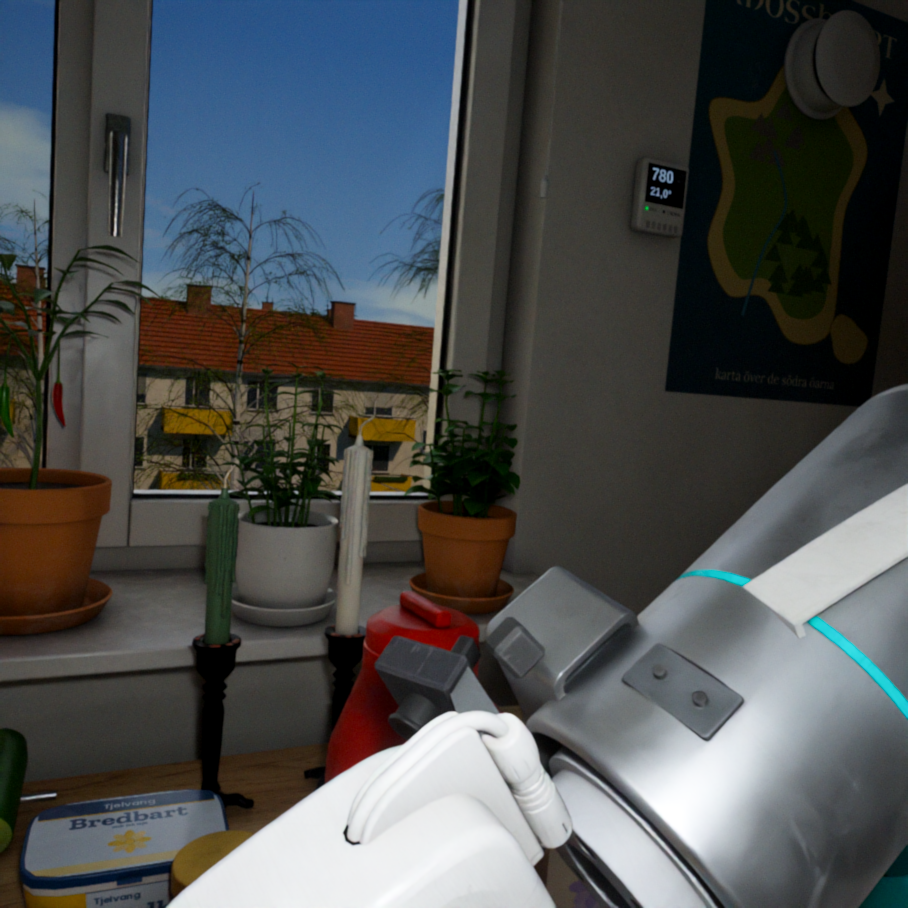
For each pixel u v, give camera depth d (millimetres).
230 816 719
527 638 234
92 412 1021
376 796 160
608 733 215
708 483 1388
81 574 866
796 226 1400
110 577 1045
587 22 1177
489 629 260
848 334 1488
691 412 1352
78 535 844
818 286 1440
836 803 202
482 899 164
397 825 162
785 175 1375
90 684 996
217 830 591
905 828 215
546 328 1211
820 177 1409
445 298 1240
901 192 1502
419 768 162
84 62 988
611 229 1239
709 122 1292
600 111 1205
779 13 1325
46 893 526
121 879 536
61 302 1010
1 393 775
